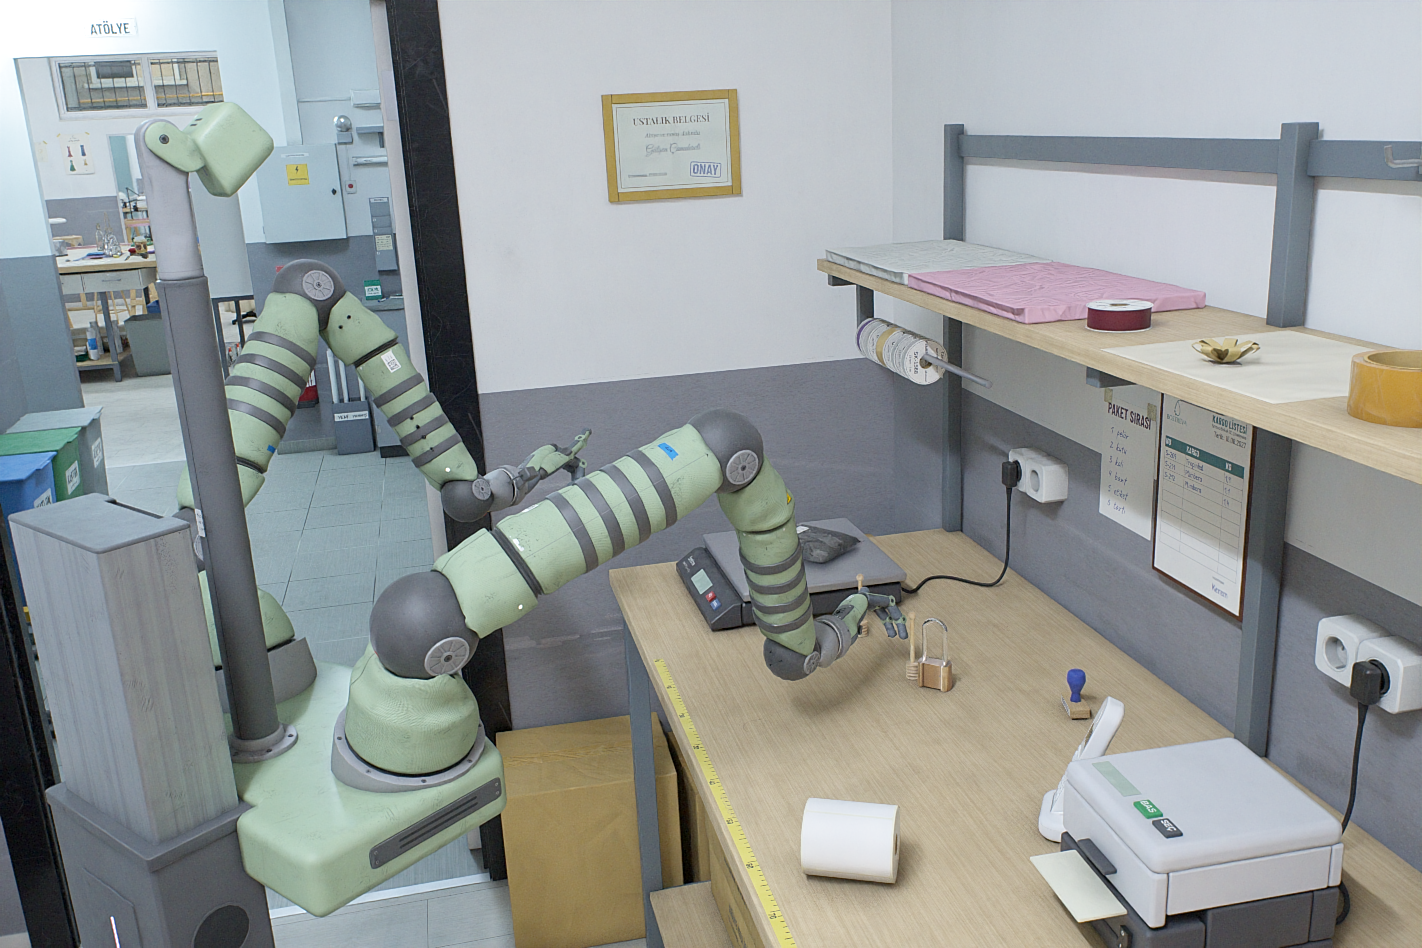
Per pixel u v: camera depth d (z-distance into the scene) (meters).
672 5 2.574
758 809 1.593
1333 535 1.499
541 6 2.517
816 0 2.637
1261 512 1.563
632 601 2.296
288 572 5.179
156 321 9.518
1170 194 1.751
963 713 1.815
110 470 6.928
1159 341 1.444
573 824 2.654
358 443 7.011
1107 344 1.442
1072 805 1.348
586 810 2.651
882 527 3.001
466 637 1.336
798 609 1.628
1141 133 1.805
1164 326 1.534
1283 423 1.107
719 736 1.784
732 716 1.841
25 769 2.672
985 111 2.290
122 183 13.547
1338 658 1.471
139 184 13.588
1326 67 1.426
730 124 2.647
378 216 6.869
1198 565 1.736
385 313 6.641
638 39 2.576
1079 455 2.085
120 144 13.443
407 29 2.458
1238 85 1.581
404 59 2.471
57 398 6.809
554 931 2.715
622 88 2.595
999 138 2.194
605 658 2.927
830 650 1.720
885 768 1.676
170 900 1.300
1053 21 2.015
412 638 1.307
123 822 1.336
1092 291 1.688
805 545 2.252
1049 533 2.222
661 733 2.843
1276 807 1.246
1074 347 1.458
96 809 1.373
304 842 1.285
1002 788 1.613
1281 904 1.227
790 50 2.653
